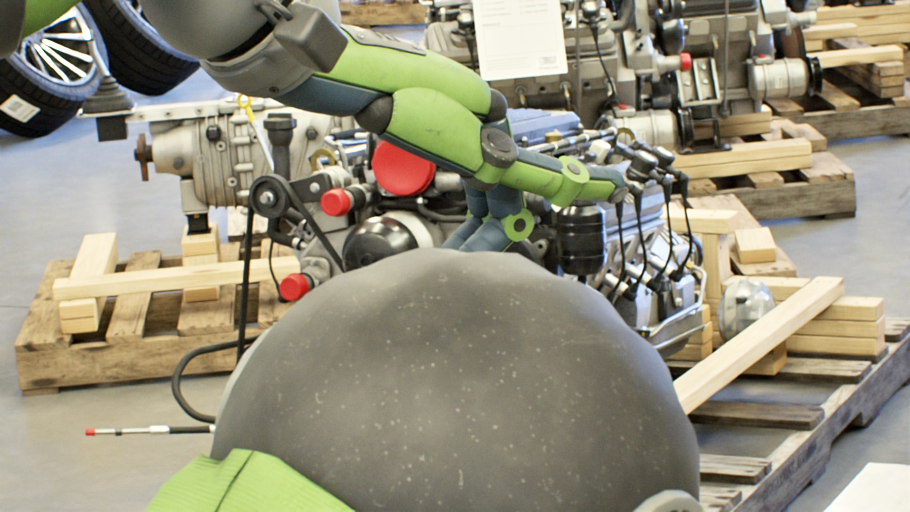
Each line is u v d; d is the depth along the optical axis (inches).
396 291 19.20
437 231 166.25
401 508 18.29
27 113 368.47
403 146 41.88
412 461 18.32
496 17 235.46
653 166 173.80
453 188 164.74
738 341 193.39
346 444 18.50
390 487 18.31
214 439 19.84
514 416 18.40
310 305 19.79
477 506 18.23
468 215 44.77
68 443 220.14
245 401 19.43
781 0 283.88
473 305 19.01
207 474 19.20
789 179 295.55
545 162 42.79
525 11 235.62
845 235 271.51
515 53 234.94
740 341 193.34
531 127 174.17
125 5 392.57
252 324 255.89
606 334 19.24
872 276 253.15
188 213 249.06
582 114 244.97
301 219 170.74
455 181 164.42
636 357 19.44
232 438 19.40
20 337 237.69
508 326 18.89
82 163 353.60
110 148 363.40
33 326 241.49
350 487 18.37
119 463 213.14
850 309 206.81
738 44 283.93
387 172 164.80
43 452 218.08
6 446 220.76
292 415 18.84
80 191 333.43
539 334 18.93
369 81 41.20
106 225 310.31
